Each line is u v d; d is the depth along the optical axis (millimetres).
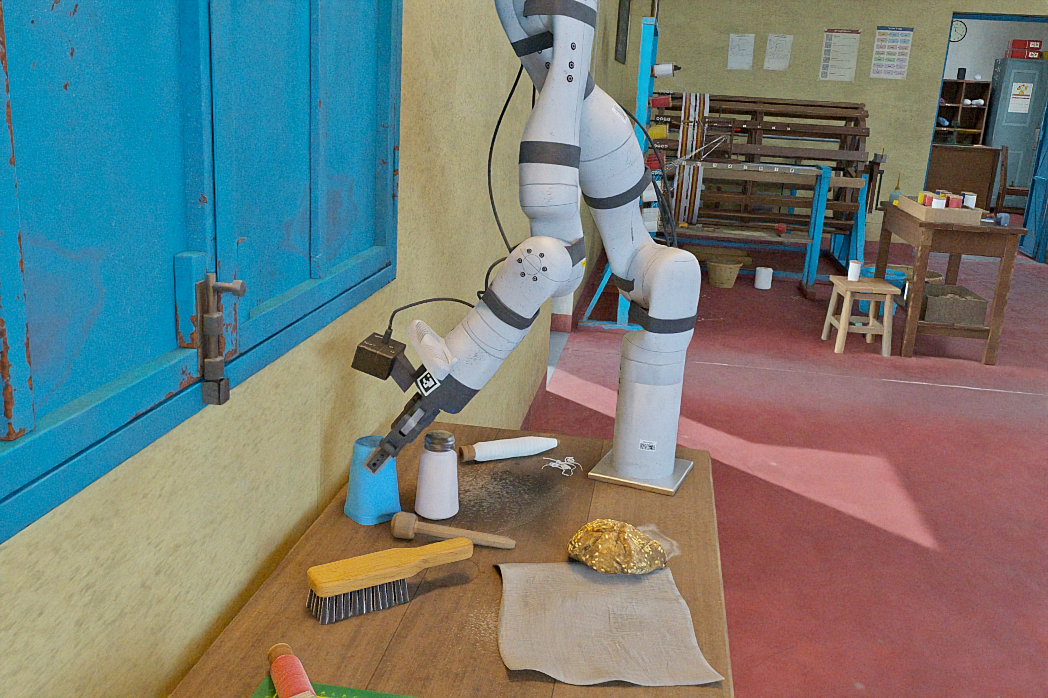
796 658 2345
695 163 6509
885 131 8496
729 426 3948
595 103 1213
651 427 1389
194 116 909
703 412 4101
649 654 985
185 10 886
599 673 946
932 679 2294
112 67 790
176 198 913
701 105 7025
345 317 1388
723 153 6667
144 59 836
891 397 4469
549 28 1126
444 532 1193
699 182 6976
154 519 892
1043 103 12210
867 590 2691
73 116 745
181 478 937
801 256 8297
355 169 1428
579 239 1155
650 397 1377
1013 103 12258
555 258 1104
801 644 2406
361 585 1019
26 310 691
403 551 1073
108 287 814
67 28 728
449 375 1168
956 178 10211
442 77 1830
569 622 1028
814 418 4111
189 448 947
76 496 765
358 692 898
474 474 1413
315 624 1008
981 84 12693
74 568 772
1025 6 8098
